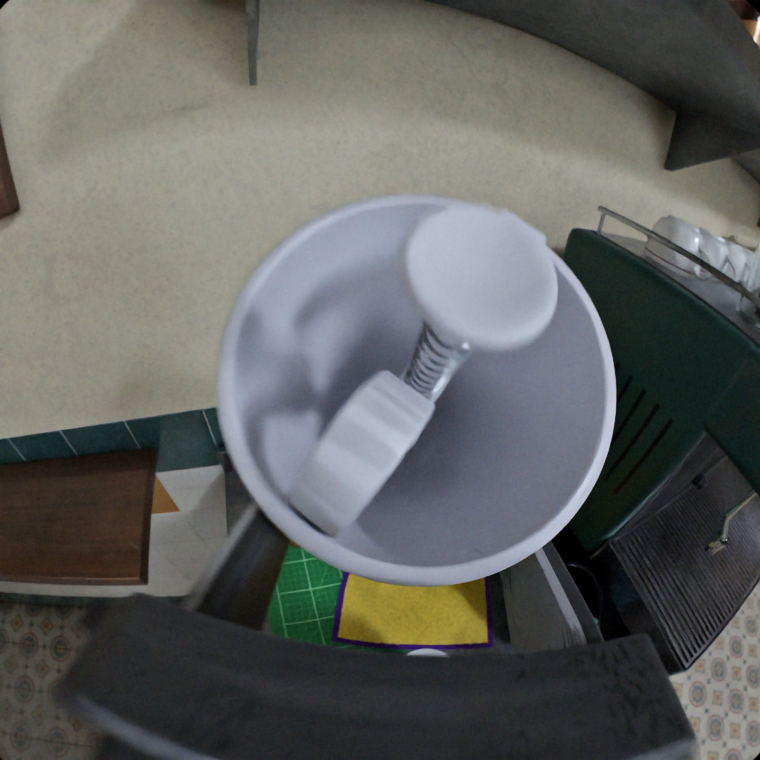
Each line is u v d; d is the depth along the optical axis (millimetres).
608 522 397
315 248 107
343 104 318
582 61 312
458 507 141
